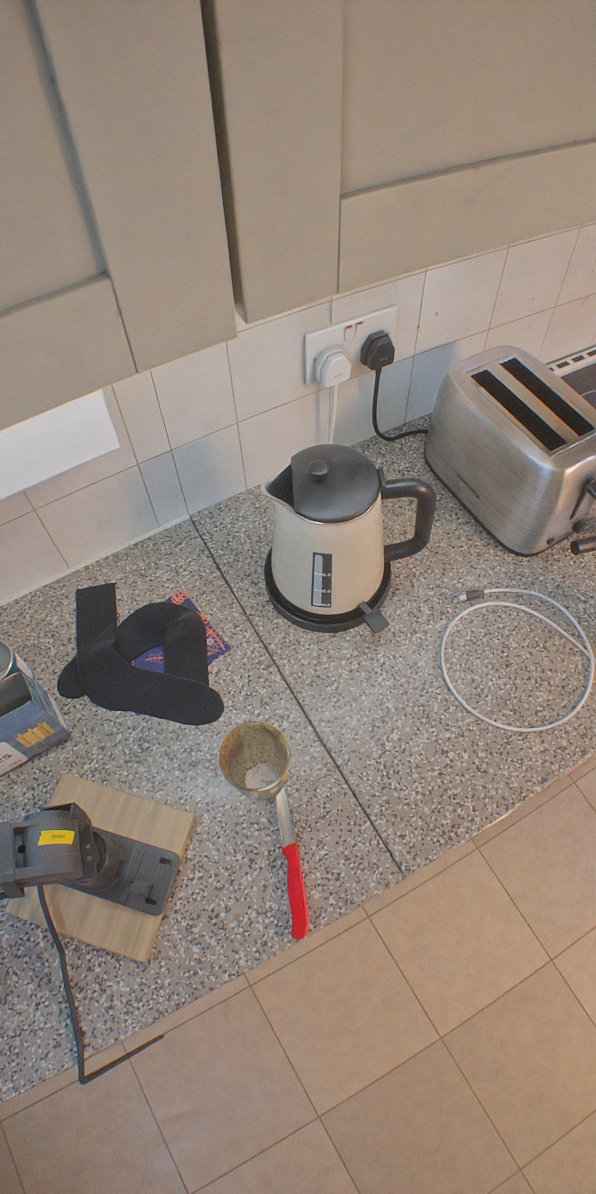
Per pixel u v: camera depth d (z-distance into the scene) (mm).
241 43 248
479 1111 1284
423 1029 1375
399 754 807
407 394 1031
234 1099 1298
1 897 609
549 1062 1332
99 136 245
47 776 786
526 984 1421
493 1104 1291
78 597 915
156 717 829
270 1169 1228
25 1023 642
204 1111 1284
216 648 878
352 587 830
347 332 838
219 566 947
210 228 307
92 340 323
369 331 861
